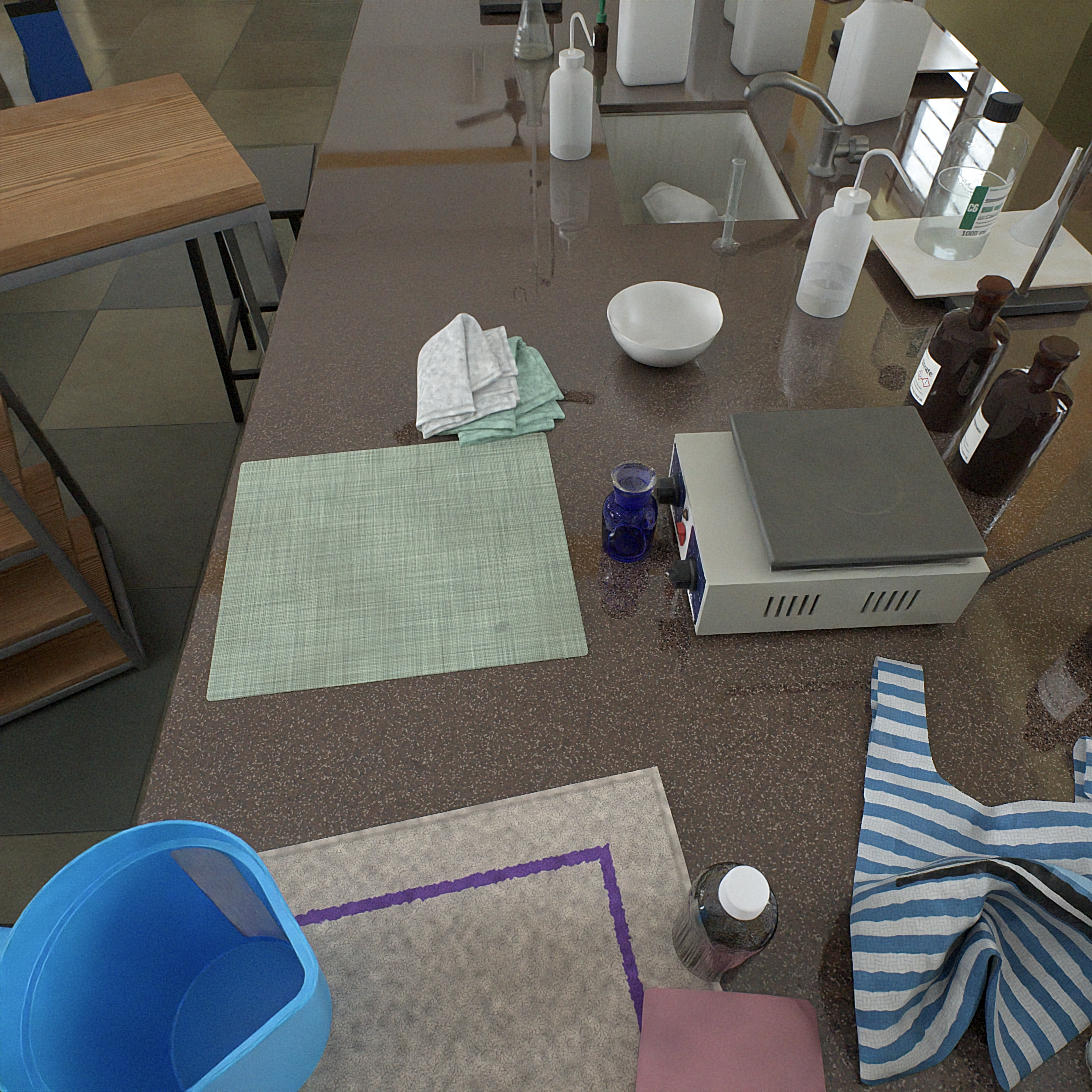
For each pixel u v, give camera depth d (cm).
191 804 69.6
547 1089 56.0
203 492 216.4
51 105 141.2
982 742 72.6
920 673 75.1
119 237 117.9
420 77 168.0
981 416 87.1
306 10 452.1
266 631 80.7
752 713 74.6
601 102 159.4
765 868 65.8
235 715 75.0
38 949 45.1
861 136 137.4
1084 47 294.3
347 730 73.9
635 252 124.6
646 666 77.9
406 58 174.6
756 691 76.1
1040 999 58.9
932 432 98.4
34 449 227.6
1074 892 57.6
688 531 80.0
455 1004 59.4
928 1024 58.3
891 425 81.0
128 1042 51.7
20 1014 43.1
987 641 79.3
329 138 150.4
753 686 76.4
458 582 84.4
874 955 56.6
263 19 443.7
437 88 164.4
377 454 96.6
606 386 104.4
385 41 181.1
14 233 113.8
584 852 66.3
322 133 353.0
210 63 404.7
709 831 67.7
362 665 78.1
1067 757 71.6
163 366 250.8
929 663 77.8
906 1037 56.3
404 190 137.6
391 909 63.6
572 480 93.8
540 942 62.0
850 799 69.4
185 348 256.4
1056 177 138.7
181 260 289.1
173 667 182.1
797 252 124.2
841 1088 56.2
